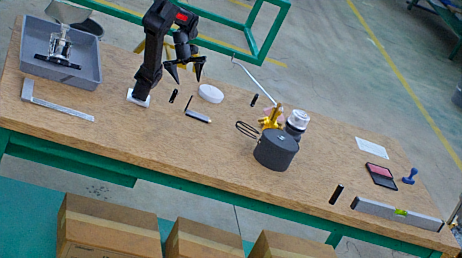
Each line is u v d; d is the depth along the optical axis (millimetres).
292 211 2906
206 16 5215
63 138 2570
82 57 3079
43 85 2773
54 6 2912
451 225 4490
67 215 3149
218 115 3152
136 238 3210
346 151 3374
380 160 3443
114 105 2865
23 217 3219
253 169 2895
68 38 2994
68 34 3149
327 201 2924
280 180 2910
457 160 6271
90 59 3092
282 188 2865
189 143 2859
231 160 2883
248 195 2787
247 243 3736
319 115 3584
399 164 3493
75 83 2845
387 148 3590
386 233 2962
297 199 2843
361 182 3180
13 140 2599
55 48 2956
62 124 2609
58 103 2712
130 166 2712
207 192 2811
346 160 3297
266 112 3349
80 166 2746
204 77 3408
